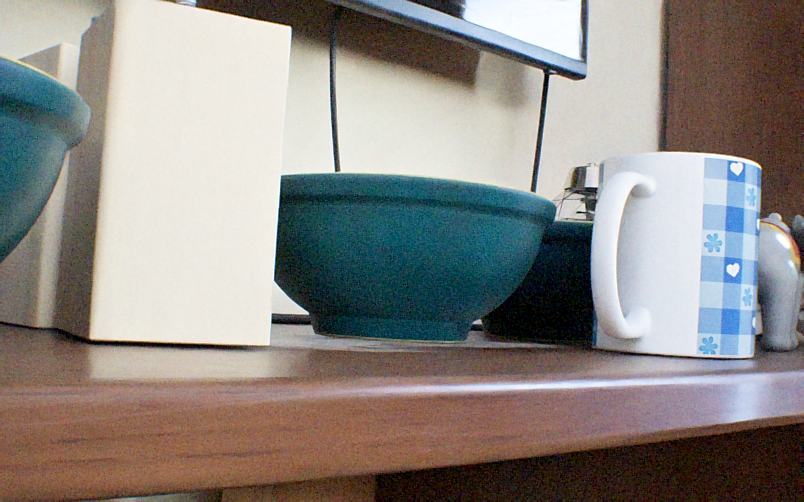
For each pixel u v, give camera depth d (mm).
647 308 421
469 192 370
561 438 265
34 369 185
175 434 184
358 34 825
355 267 377
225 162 296
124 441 176
